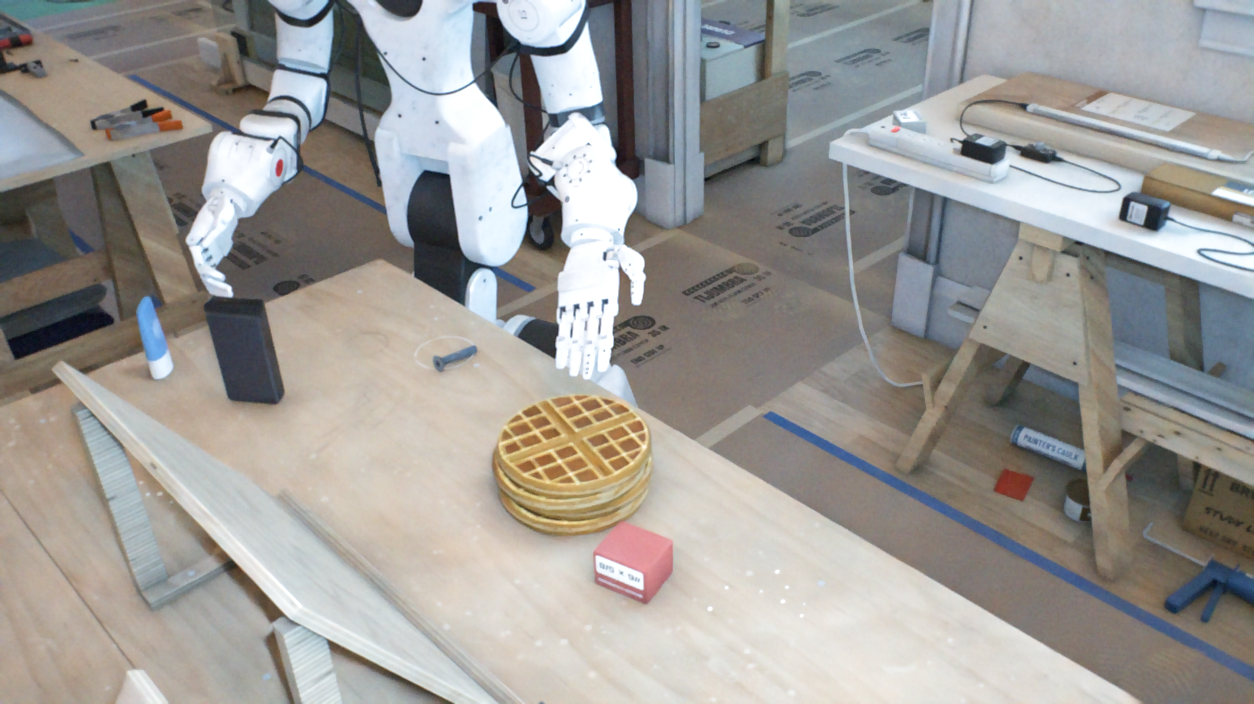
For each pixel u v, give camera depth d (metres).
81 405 1.040
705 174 4.094
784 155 4.349
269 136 1.694
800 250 3.661
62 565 1.207
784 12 3.975
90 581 1.185
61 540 1.241
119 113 2.593
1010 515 2.529
